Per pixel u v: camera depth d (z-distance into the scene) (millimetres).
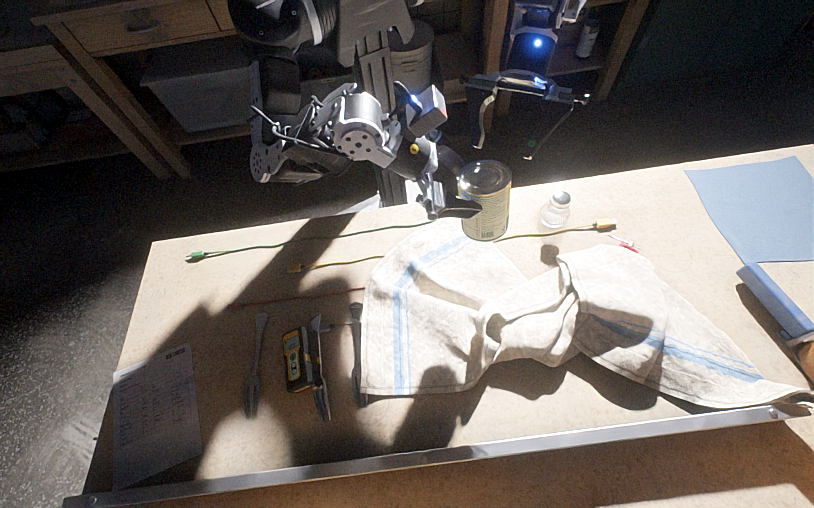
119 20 1382
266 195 1969
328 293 741
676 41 1840
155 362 701
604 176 822
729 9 1730
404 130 431
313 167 521
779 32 1860
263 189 1993
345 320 708
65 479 1356
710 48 1897
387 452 587
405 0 597
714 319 643
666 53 1891
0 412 1508
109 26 1395
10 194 2167
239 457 604
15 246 1957
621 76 2013
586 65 1977
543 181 1838
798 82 2012
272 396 649
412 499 553
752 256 693
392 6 593
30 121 2028
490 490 549
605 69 1949
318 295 740
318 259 784
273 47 546
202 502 577
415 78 1864
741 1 1704
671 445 556
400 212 826
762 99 1975
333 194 1927
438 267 740
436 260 747
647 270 639
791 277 667
